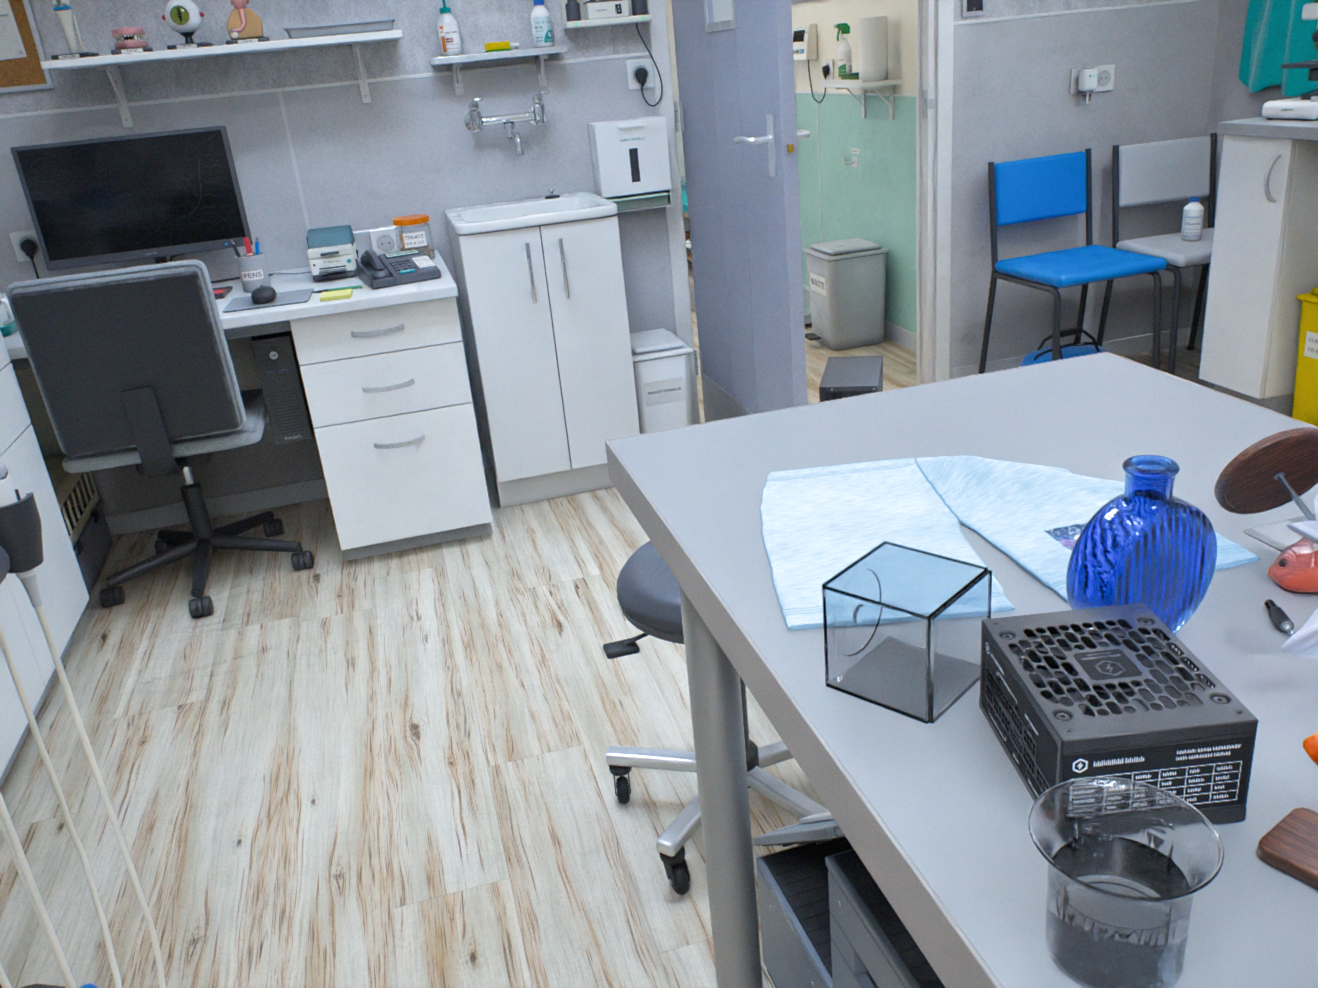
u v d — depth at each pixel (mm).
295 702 2360
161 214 2937
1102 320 3974
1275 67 3513
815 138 5056
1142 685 575
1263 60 3532
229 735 2263
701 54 3072
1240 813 560
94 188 2873
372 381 2811
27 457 2467
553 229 2990
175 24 2785
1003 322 3955
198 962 1679
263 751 2197
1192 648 717
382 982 1609
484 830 1908
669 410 3415
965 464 969
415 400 2859
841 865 1189
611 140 3244
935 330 3887
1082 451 1053
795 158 2633
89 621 2822
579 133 3321
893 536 907
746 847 1303
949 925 519
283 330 2745
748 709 2180
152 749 2240
